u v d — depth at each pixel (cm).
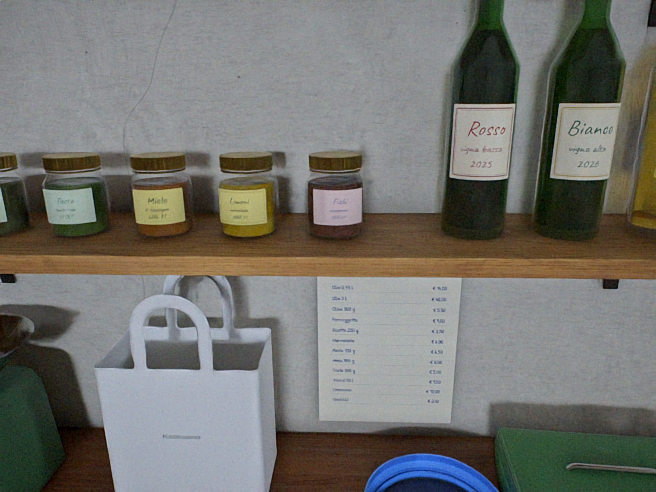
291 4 63.1
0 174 71.6
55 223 58.5
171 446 64.0
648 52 63.0
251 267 52.4
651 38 62.5
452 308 73.7
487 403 79.3
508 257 51.3
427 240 57.3
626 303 73.2
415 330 75.0
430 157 68.0
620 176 67.8
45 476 70.6
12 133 69.7
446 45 63.7
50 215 58.5
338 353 76.8
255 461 64.0
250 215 56.9
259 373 61.7
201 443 63.7
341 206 56.1
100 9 64.4
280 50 64.8
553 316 74.4
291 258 52.0
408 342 75.7
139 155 58.0
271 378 71.4
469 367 77.5
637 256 51.2
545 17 62.2
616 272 50.8
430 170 68.6
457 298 73.1
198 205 71.6
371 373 77.6
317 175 69.4
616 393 77.7
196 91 66.8
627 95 64.6
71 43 65.8
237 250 54.3
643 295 72.8
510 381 78.0
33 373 70.8
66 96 67.8
